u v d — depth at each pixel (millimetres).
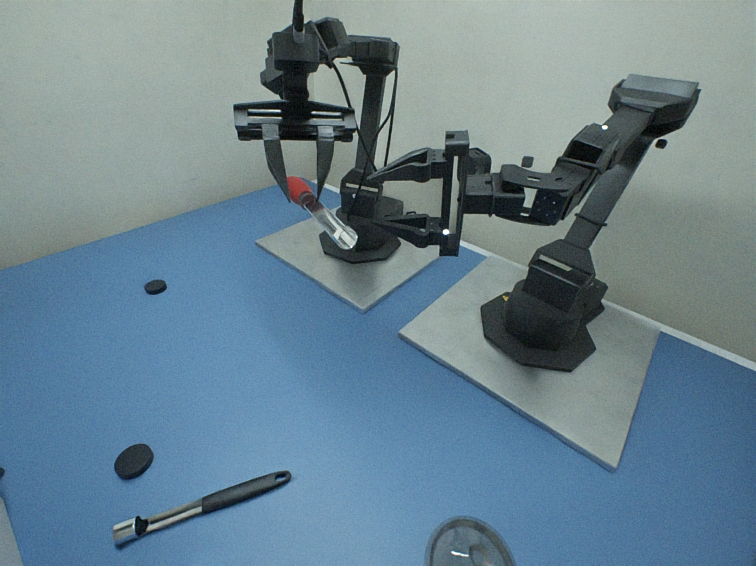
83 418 528
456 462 503
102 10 790
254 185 1257
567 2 694
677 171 687
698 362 678
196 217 1041
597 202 598
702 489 489
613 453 509
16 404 541
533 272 640
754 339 715
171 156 1021
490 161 464
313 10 1122
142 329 677
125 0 810
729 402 607
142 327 681
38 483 455
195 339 663
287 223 1038
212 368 612
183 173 1065
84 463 477
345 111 462
